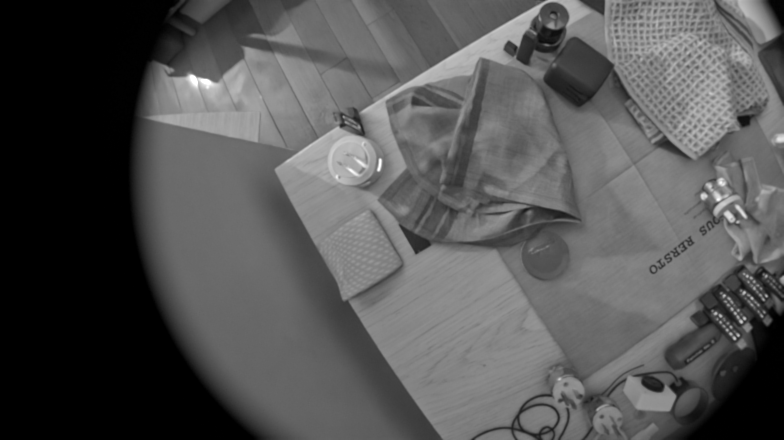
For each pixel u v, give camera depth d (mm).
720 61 312
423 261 353
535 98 338
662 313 341
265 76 1129
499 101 336
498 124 331
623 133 353
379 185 358
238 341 217
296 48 1132
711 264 343
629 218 348
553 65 311
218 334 203
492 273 351
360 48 1128
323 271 392
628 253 346
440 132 350
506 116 335
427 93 348
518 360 345
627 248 346
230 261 258
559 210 314
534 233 337
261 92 1126
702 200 347
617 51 355
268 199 366
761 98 326
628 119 354
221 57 1137
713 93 315
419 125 349
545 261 341
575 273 345
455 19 1128
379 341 349
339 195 358
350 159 324
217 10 1144
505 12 1127
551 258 341
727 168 332
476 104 332
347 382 306
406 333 349
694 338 324
